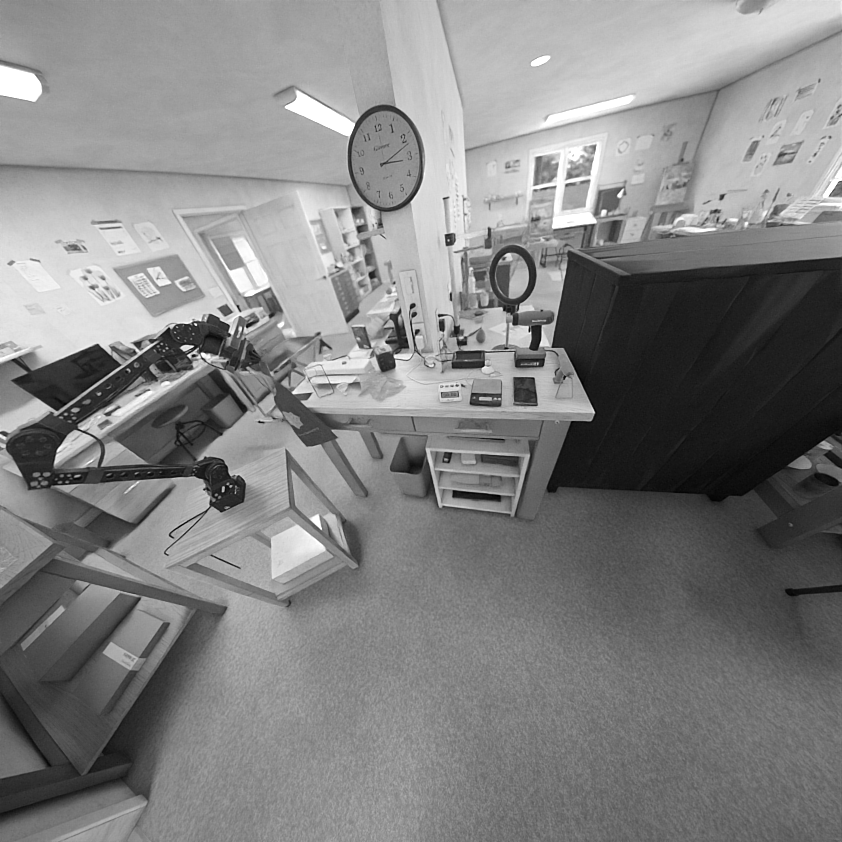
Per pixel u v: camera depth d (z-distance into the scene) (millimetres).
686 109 3522
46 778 641
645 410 860
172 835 680
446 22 1296
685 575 962
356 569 1264
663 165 4021
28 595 624
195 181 2536
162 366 2194
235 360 754
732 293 568
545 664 859
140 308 2171
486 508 1334
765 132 2747
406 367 1089
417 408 852
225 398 2501
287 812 692
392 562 1260
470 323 1679
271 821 682
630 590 969
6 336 1470
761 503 1092
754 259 543
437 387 926
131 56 1008
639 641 848
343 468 1388
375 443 1722
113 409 1725
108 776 751
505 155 4496
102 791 721
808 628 761
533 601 1017
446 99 1471
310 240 3209
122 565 1297
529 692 812
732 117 3143
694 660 777
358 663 963
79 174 1728
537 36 1563
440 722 797
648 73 2441
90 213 1808
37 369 1482
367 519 1479
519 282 4641
